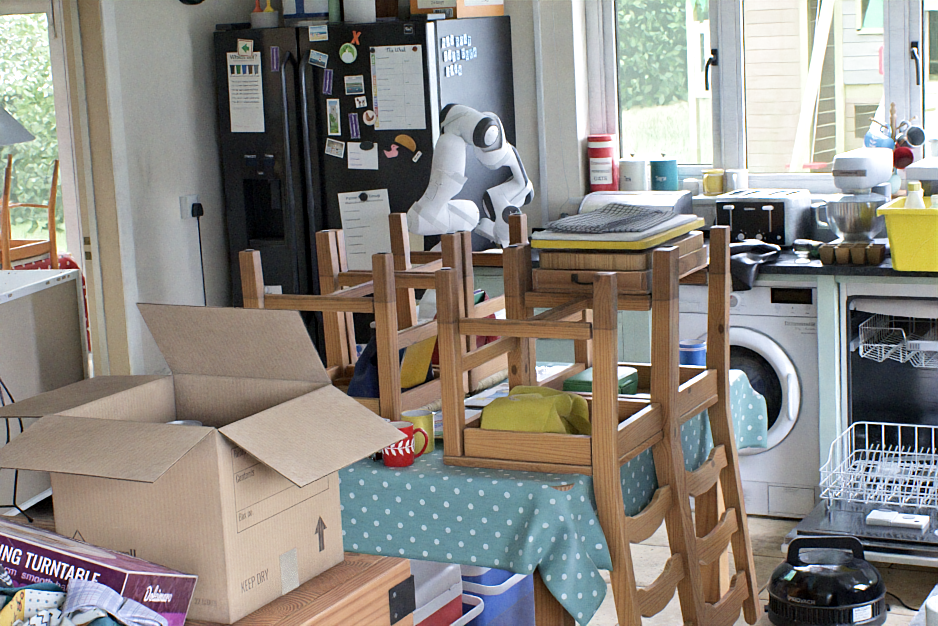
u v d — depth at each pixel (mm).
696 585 4336
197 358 3029
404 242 5262
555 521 3893
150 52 6531
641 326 6213
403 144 6374
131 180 6454
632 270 4283
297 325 2864
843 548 5317
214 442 2654
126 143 6421
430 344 4707
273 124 6625
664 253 4200
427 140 6344
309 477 2635
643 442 4168
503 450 4069
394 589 2935
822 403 5963
